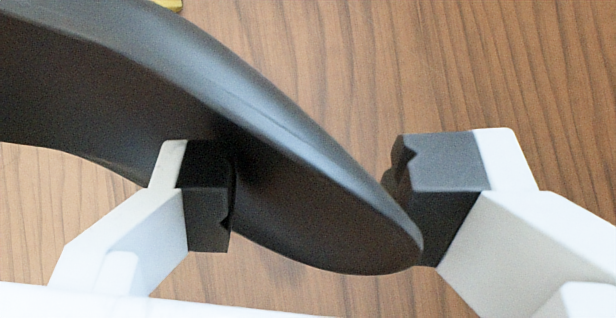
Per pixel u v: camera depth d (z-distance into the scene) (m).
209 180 0.076
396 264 0.061
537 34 0.209
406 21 0.225
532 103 0.209
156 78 0.079
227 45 0.251
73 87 0.101
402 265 0.060
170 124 0.096
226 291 0.247
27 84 0.102
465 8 0.218
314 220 0.077
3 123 0.112
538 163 0.207
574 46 0.205
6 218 0.290
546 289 0.056
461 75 0.217
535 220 0.055
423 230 0.069
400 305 0.222
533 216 0.056
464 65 0.217
